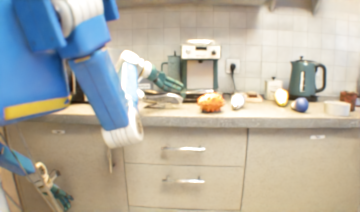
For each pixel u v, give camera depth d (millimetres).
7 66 385
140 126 632
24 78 420
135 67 810
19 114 420
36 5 334
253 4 1315
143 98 1191
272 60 1377
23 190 1037
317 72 1355
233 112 915
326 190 918
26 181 1022
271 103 1111
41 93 458
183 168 940
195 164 932
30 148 981
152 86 1312
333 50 1331
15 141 981
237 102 960
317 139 876
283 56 1367
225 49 1386
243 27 1351
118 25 1400
